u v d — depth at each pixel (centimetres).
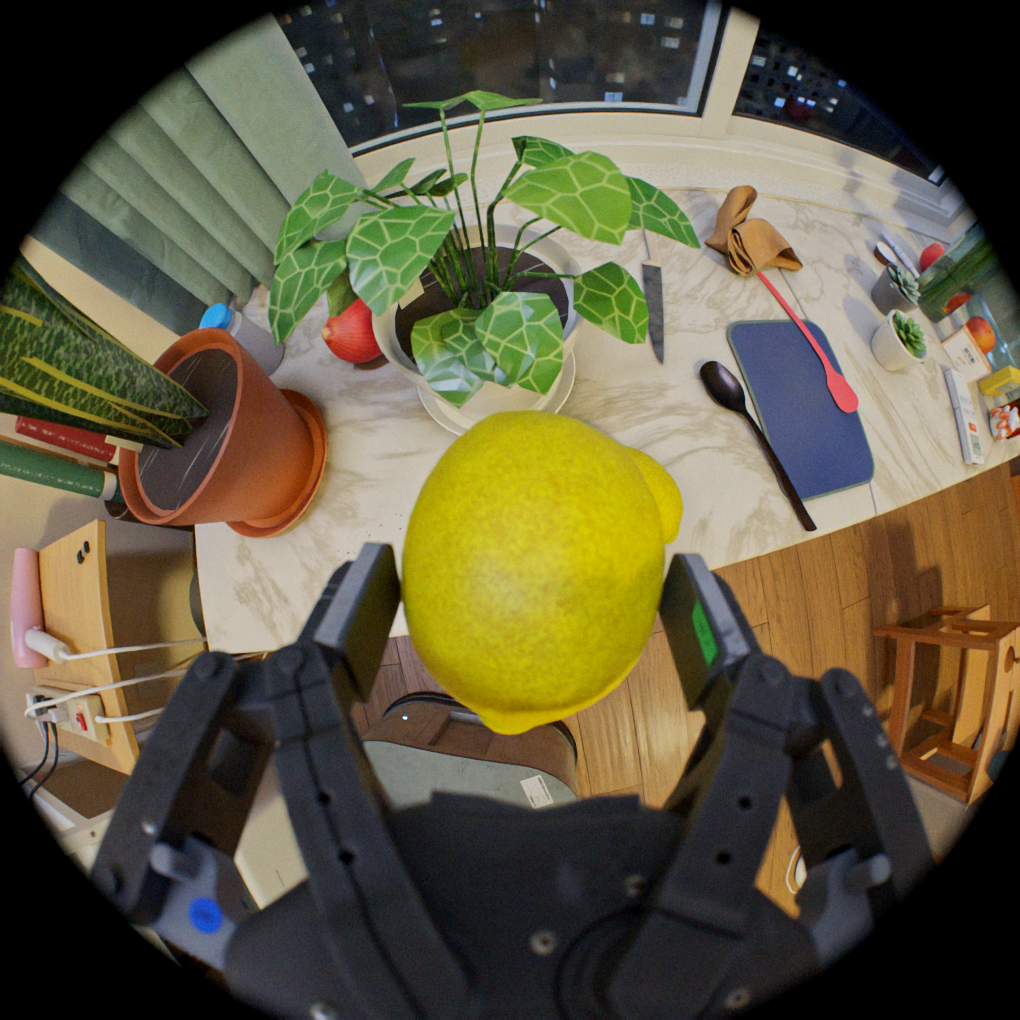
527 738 68.0
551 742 70.0
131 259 25.1
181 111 12.7
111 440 21.7
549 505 8.5
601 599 8.3
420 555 9.5
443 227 13.2
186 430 24.6
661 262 38.7
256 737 6.5
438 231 13.2
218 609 37.5
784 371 35.3
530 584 8.2
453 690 9.5
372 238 13.7
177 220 23.8
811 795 5.3
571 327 26.1
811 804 5.1
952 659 71.4
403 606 10.3
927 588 76.9
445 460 10.3
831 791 5.2
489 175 42.4
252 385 24.9
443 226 13.2
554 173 11.0
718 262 38.2
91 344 13.2
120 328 37.7
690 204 39.9
